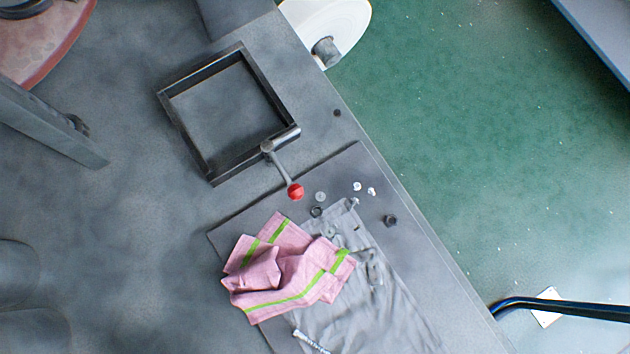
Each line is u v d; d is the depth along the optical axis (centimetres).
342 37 139.3
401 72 166.8
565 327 144.0
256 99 76.4
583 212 154.3
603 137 161.9
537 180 156.9
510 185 156.2
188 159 73.4
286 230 68.4
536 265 149.1
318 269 65.6
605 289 147.5
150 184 72.1
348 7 123.7
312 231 69.4
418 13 173.7
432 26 172.4
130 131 74.4
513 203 154.6
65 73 76.9
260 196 72.0
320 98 76.7
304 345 65.0
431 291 67.5
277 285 63.6
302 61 78.5
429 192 154.9
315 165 73.6
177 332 66.3
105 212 70.7
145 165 72.9
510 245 150.7
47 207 70.7
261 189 72.3
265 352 65.8
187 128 74.8
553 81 167.4
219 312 67.2
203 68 73.4
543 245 150.9
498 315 142.5
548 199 155.2
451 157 158.5
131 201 71.3
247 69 77.9
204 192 72.0
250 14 78.1
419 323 66.2
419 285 67.7
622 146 161.1
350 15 128.8
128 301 67.3
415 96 164.4
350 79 165.6
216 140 74.3
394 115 162.2
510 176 157.1
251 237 67.4
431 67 167.7
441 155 158.6
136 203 71.2
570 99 165.6
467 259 149.1
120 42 78.7
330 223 69.5
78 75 76.9
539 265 149.1
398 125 161.2
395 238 69.5
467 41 171.0
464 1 175.7
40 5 70.0
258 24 80.3
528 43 171.4
